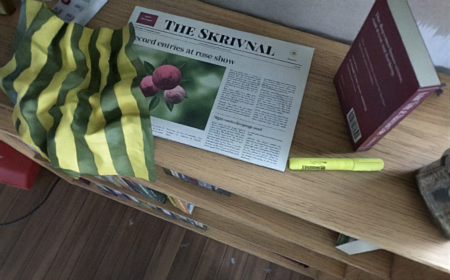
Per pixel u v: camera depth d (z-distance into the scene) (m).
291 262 1.230
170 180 0.754
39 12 0.475
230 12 0.566
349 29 0.532
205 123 0.488
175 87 0.510
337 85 0.504
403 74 0.339
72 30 0.492
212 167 0.472
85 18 0.548
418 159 0.473
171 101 0.501
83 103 0.483
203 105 0.498
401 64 0.340
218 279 1.296
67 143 0.462
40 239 1.354
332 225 0.443
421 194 0.450
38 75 0.478
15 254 1.335
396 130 0.489
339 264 0.953
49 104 0.466
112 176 0.927
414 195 0.456
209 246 1.339
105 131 0.454
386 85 0.372
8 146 1.411
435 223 0.441
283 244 0.974
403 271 0.635
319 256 0.961
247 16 0.563
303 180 0.464
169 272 1.307
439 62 0.525
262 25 0.556
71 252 1.336
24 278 1.304
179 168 0.472
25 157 1.395
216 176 0.467
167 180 0.755
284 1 0.529
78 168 0.474
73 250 1.338
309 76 0.522
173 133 0.484
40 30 0.478
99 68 0.513
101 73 0.509
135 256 1.328
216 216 1.003
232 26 0.556
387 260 0.691
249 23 0.558
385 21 0.358
